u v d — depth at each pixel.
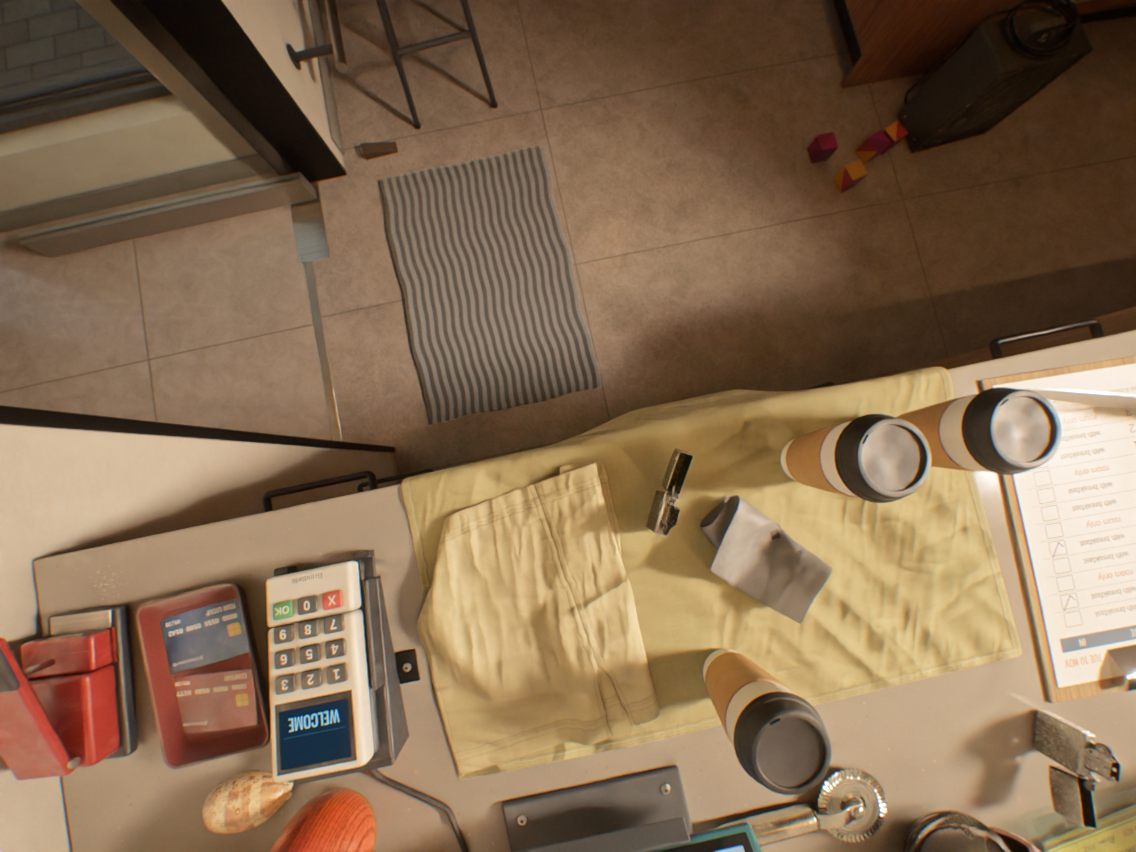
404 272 1.333
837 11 1.398
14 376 1.327
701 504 0.375
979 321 1.323
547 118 1.380
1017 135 1.368
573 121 1.379
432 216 1.352
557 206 1.358
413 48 1.148
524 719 0.360
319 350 1.327
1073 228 1.344
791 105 1.379
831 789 0.348
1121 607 0.363
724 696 0.300
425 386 1.307
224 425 1.312
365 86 1.393
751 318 1.327
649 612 0.369
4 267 1.354
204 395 1.319
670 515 0.327
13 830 0.327
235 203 1.296
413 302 1.327
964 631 0.365
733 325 1.326
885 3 1.166
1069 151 1.364
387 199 1.350
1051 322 1.322
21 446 0.388
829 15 1.403
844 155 1.366
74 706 0.327
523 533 0.371
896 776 0.358
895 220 1.349
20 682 0.294
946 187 1.356
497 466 0.377
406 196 1.357
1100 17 1.382
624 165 1.367
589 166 1.367
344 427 1.309
